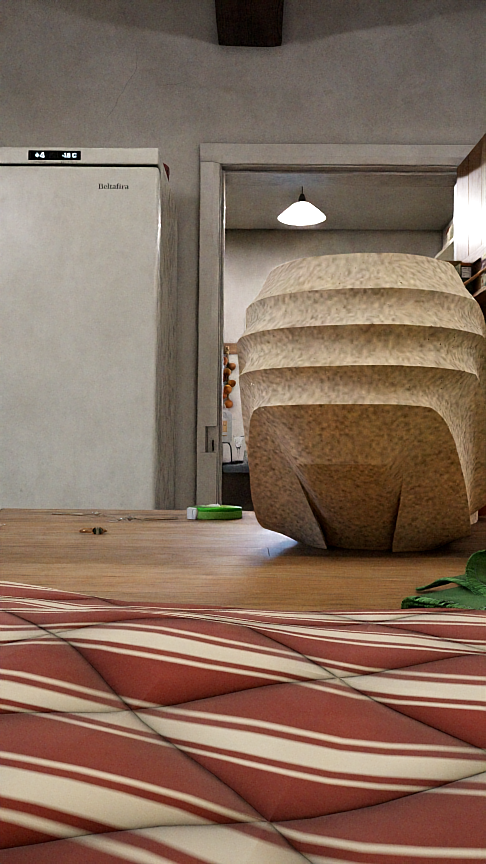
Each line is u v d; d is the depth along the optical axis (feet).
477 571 1.052
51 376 7.745
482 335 1.541
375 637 0.440
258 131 9.999
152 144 10.005
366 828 0.234
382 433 1.429
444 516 1.588
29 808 0.215
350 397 1.405
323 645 0.416
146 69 10.034
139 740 0.283
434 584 1.122
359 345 1.427
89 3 10.065
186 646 0.383
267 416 1.503
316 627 0.468
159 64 10.034
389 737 0.307
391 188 16.900
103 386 7.739
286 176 10.343
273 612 0.546
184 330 9.931
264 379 1.497
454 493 1.552
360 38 10.025
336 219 19.154
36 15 10.065
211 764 0.270
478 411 1.574
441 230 19.996
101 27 10.054
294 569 1.375
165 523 2.265
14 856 0.193
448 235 16.847
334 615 0.530
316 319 1.453
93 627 0.407
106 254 7.777
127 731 0.292
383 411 1.400
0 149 7.816
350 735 0.309
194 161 9.994
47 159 7.807
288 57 10.024
